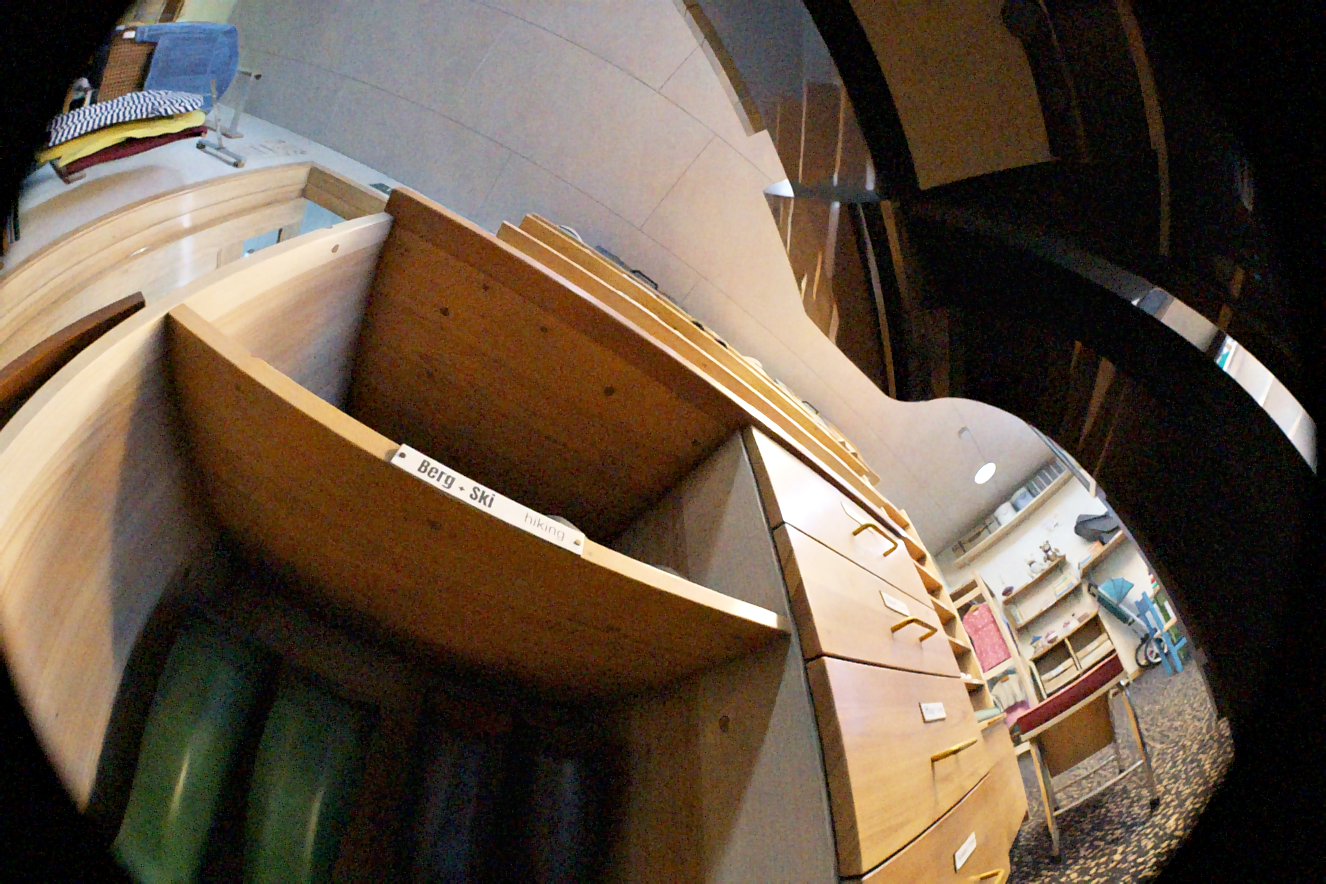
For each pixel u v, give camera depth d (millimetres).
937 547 3471
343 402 533
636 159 1531
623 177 1587
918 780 227
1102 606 1615
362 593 299
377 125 1289
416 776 236
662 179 1592
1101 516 1754
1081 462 76
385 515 219
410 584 275
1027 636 2198
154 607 148
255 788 121
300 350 331
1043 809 370
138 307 124
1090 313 66
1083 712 371
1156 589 684
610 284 1246
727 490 521
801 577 351
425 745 261
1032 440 2517
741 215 1690
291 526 239
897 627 402
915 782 223
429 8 906
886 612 433
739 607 298
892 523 744
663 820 285
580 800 288
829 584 378
